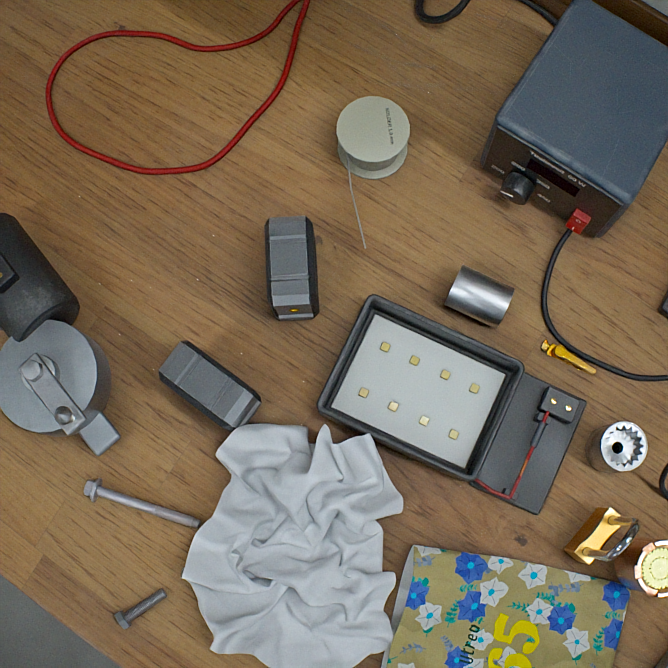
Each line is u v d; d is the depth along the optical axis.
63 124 0.649
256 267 0.623
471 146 0.638
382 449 0.597
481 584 0.565
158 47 0.660
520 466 0.585
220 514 0.546
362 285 0.619
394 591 0.578
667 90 0.550
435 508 0.588
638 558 0.513
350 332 0.579
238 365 0.610
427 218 0.628
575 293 0.615
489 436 0.564
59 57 0.661
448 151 0.638
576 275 0.618
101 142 0.645
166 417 0.603
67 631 1.434
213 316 0.617
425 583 0.555
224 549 0.569
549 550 0.581
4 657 1.425
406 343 0.601
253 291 0.620
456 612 0.561
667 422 0.596
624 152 0.541
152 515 0.590
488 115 0.643
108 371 0.590
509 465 0.585
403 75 0.651
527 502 0.580
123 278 0.624
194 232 0.629
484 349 0.575
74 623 0.576
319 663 0.557
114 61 0.659
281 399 0.605
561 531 0.583
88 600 0.579
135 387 0.608
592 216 0.581
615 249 0.621
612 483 0.589
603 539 0.550
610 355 0.606
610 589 0.569
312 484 0.543
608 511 0.553
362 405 0.594
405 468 0.594
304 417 0.602
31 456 0.599
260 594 0.569
